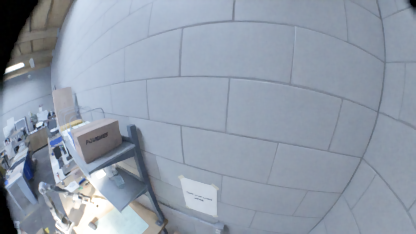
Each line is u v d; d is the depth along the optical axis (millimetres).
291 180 474
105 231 628
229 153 512
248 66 375
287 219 565
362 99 277
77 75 763
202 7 324
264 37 323
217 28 349
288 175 470
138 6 362
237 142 485
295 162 442
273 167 477
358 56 231
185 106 493
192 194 681
